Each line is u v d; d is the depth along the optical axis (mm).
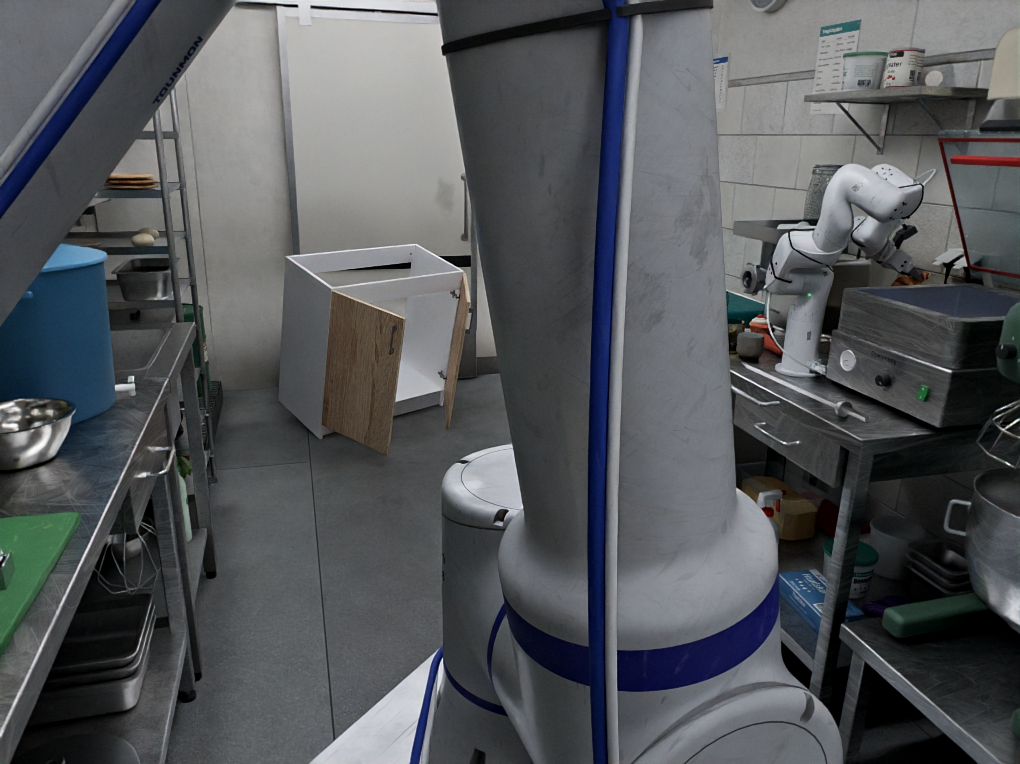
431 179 4482
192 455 2516
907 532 2314
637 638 370
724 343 367
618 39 280
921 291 2054
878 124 2536
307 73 4139
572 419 354
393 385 3553
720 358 363
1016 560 1467
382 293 3744
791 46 2937
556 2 286
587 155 306
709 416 363
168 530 1925
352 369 3634
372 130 4314
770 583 396
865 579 2201
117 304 2404
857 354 1962
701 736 385
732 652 384
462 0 304
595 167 307
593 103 298
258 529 3004
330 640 2351
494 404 4464
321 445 3829
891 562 2311
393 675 2203
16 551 1061
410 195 4477
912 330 1781
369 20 4140
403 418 4217
